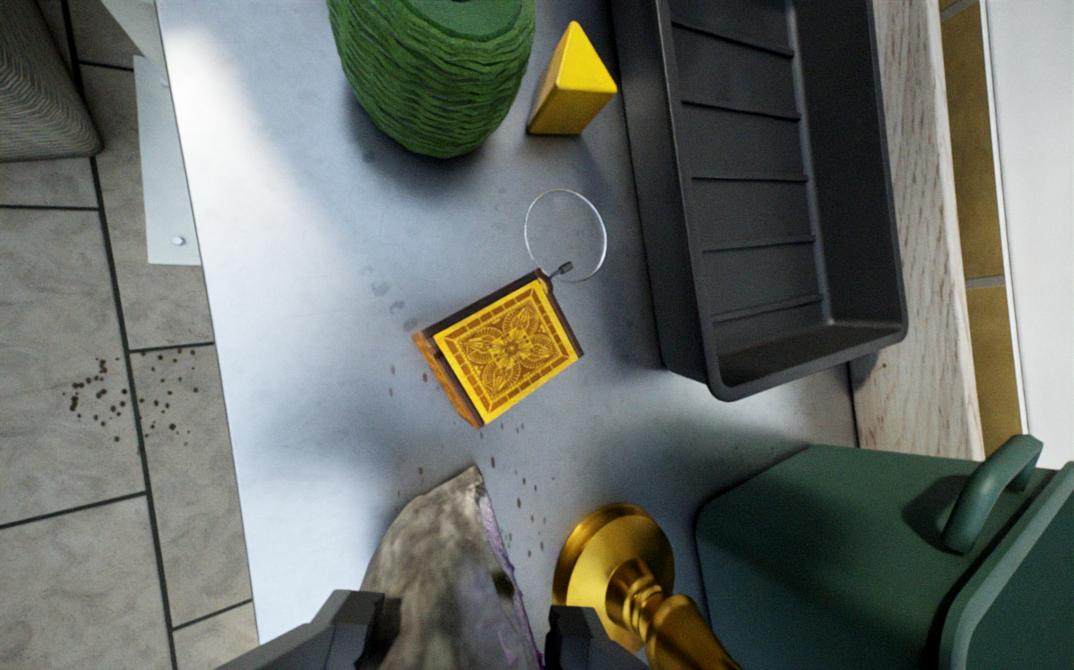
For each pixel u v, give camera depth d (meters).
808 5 0.311
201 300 0.797
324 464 0.158
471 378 0.150
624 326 0.234
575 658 0.099
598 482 0.220
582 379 0.218
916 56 0.285
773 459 0.296
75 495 0.708
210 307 0.143
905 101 0.293
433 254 0.181
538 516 0.202
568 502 0.210
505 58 0.132
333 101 0.165
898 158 0.301
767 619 0.204
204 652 0.780
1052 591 0.231
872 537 0.188
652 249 0.231
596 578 0.199
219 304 0.144
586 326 0.221
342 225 0.164
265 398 0.149
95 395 0.724
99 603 0.717
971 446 0.286
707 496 0.261
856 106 0.296
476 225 0.192
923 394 0.306
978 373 0.302
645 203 0.230
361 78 0.138
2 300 0.678
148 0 0.271
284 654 0.078
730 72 0.285
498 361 0.155
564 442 0.211
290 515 0.152
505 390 0.156
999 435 0.297
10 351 0.679
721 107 0.276
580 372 0.218
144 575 0.745
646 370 0.241
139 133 0.757
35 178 0.701
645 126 0.218
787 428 0.306
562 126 0.207
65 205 0.717
